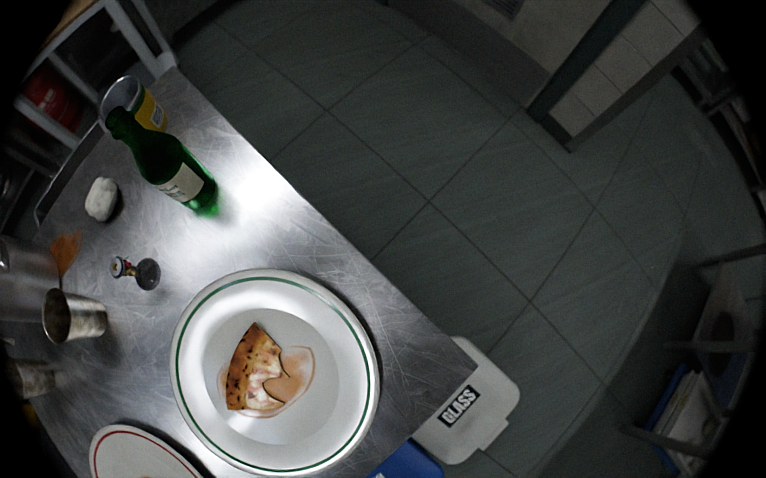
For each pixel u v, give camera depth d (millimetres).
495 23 1199
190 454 396
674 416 1043
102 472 357
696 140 1613
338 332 431
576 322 1346
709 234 1493
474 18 1255
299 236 460
